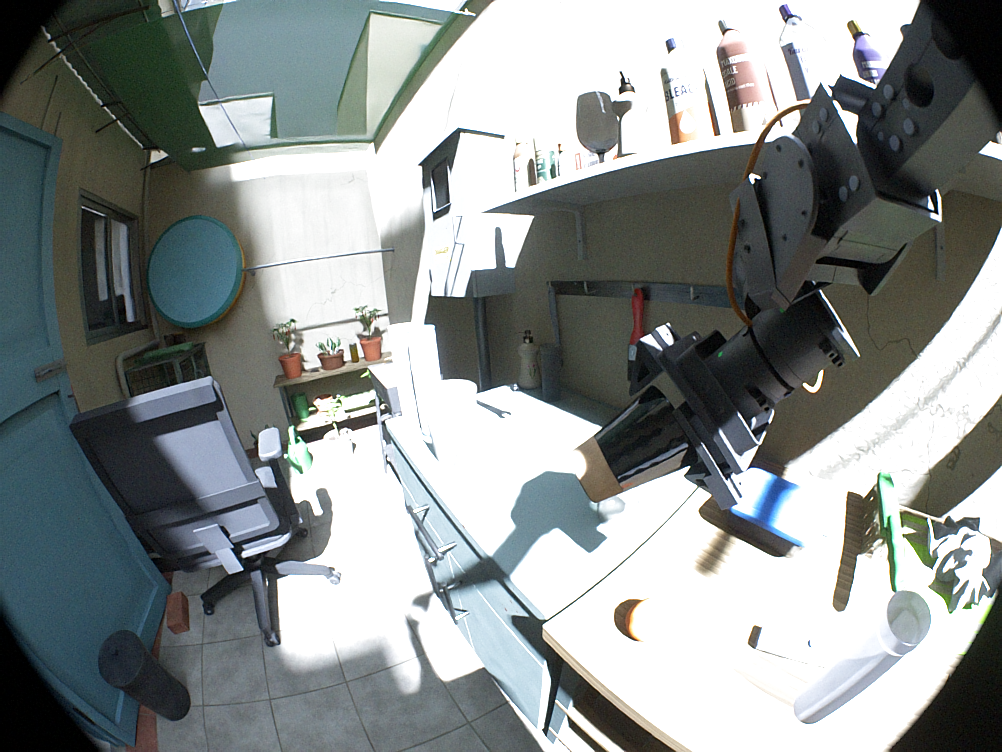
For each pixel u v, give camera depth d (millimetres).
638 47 479
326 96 1225
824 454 369
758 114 286
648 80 499
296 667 645
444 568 683
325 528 1393
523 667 406
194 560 636
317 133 1613
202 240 1578
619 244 701
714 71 377
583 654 230
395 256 2205
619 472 247
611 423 275
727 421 179
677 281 598
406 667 728
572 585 321
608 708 319
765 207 121
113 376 996
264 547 801
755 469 388
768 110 272
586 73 618
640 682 184
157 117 721
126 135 879
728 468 183
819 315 119
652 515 413
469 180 921
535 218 925
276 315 2167
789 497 310
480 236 978
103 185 782
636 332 690
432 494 577
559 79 692
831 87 53
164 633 530
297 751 336
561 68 673
